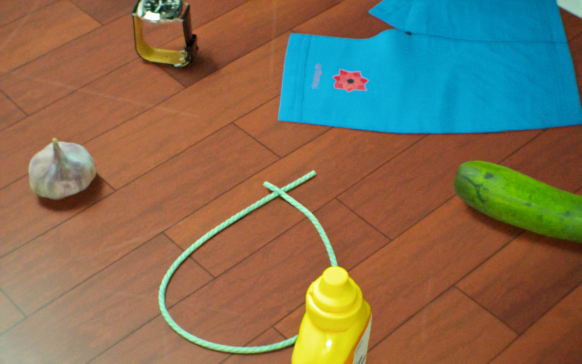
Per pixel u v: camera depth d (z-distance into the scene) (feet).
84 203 3.264
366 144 3.440
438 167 3.366
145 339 2.909
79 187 3.221
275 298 3.006
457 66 3.699
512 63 3.709
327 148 3.428
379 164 3.376
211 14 3.924
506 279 3.050
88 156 3.256
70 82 3.660
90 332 2.926
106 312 2.974
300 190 3.298
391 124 3.494
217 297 3.009
